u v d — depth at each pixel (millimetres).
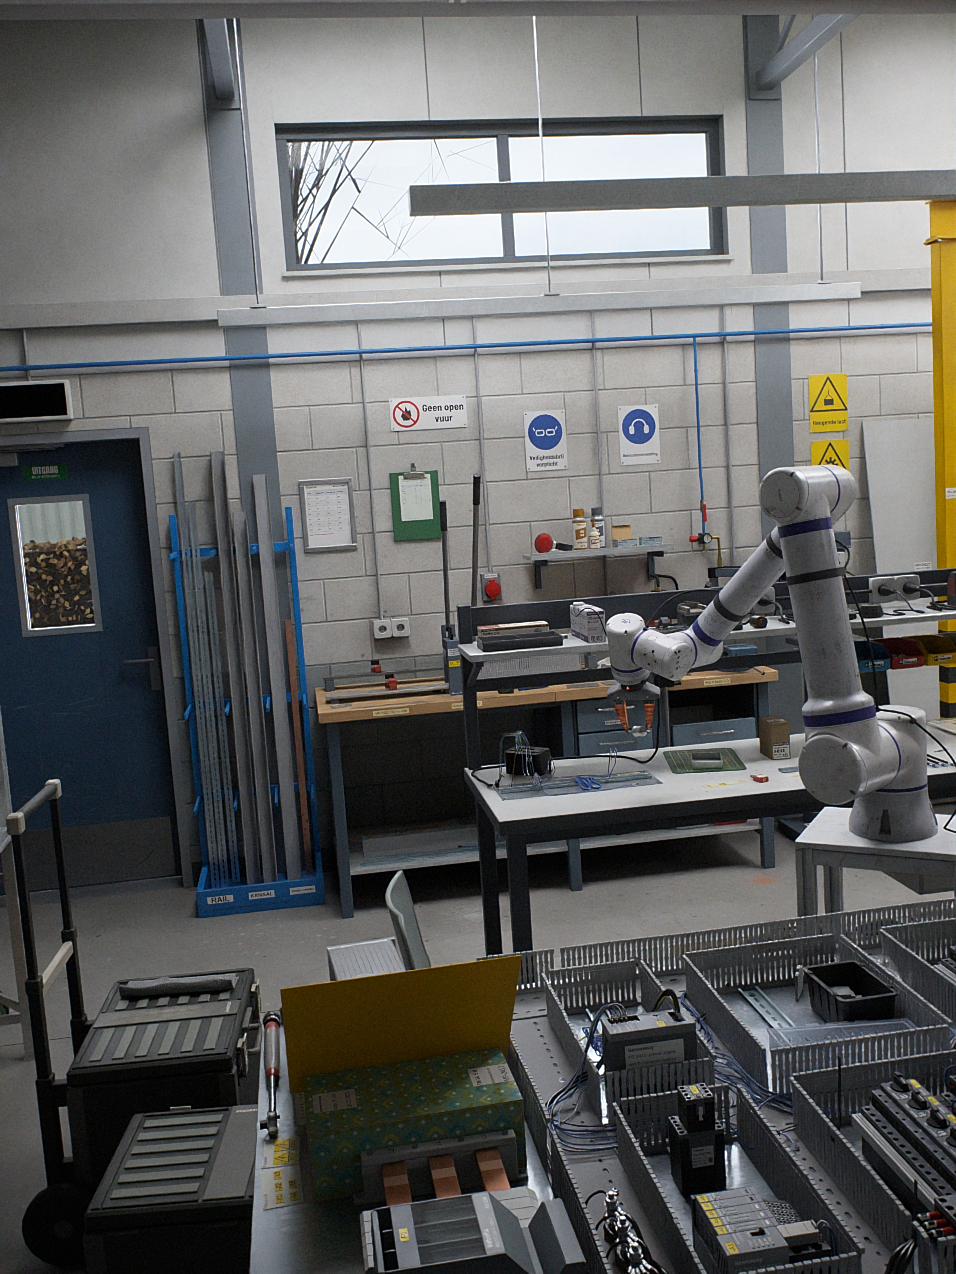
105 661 5643
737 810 3323
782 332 5782
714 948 2073
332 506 5577
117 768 5705
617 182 3207
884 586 3885
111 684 5659
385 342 5538
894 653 3922
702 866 5478
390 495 5618
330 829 5744
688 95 5635
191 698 5515
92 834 5719
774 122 5707
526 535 5740
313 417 5524
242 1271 2397
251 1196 2391
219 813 5652
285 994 1534
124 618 5635
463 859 5180
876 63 5760
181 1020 3098
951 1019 1895
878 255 5865
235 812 5663
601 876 5433
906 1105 1498
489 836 3779
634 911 4966
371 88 5407
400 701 5106
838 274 5785
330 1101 1604
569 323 5663
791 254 5796
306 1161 1637
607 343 5698
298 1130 1719
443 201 3141
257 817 5683
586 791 3412
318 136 5460
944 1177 1384
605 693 5138
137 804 5738
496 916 3812
